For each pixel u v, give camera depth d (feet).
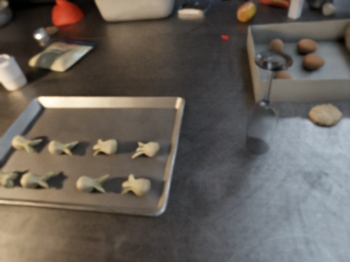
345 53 2.437
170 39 3.077
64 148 1.905
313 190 1.513
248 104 2.107
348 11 3.060
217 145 1.839
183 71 2.557
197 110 2.126
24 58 3.167
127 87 2.473
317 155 1.682
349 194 1.471
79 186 1.618
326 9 2.984
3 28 3.968
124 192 1.598
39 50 3.280
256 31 2.639
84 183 1.621
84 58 2.989
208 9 3.591
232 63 2.560
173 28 3.284
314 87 1.933
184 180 1.664
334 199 1.460
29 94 2.585
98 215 1.557
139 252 1.376
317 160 1.655
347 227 1.347
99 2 3.390
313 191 1.508
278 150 1.746
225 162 1.727
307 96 2.002
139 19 3.559
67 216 1.575
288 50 2.589
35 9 4.449
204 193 1.581
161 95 2.323
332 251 1.276
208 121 2.020
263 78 2.308
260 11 3.351
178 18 3.489
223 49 2.772
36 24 3.940
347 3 3.213
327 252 1.275
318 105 1.959
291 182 1.566
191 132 1.957
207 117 2.053
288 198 1.495
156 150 1.767
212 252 1.334
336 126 1.836
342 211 1.408
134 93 2.392
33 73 2.878
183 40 3.021
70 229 1.513
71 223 1.539
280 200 1.492
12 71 2.539
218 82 2.364
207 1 3.639
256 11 3.365
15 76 2.581
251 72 2.376
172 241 1.397
